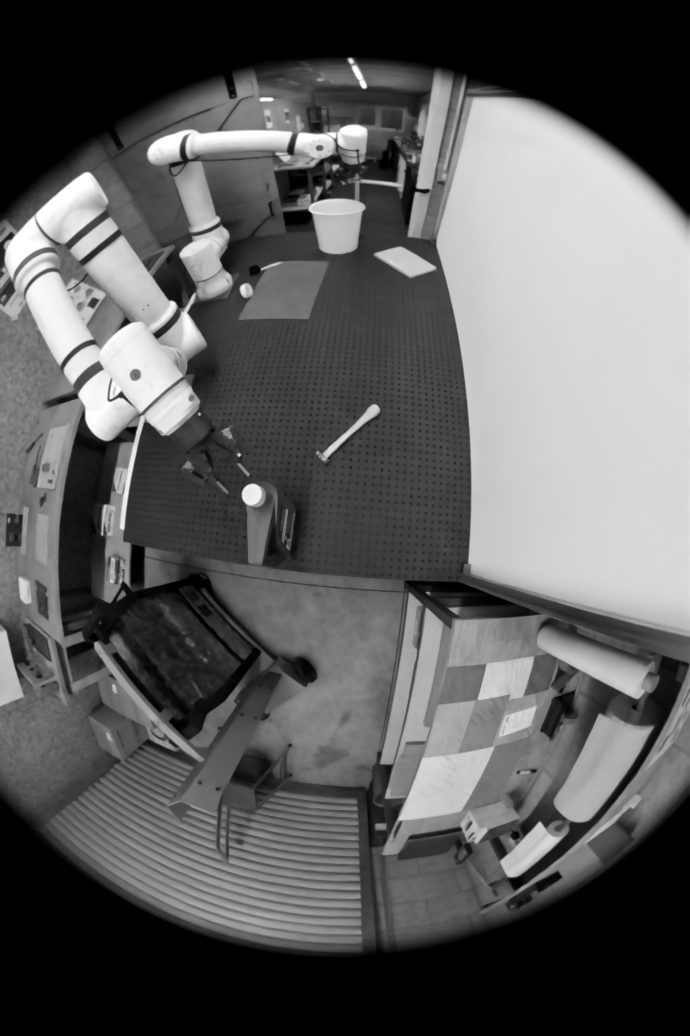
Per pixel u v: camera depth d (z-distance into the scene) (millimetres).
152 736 1244
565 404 359
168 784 927
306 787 1293
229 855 480
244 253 978
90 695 1035
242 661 1167
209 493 815
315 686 1452
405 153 1208
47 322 200
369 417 806
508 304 489
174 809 341
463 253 678
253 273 936
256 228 1008
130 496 820
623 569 223
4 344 360
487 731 600
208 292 877
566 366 337
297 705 1435
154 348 293
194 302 919
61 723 646
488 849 402
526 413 494
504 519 589
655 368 143
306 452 824
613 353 215
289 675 1265
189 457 424
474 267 624
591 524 302
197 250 640
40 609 628
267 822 866
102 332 804
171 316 530
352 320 887
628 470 225
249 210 844
